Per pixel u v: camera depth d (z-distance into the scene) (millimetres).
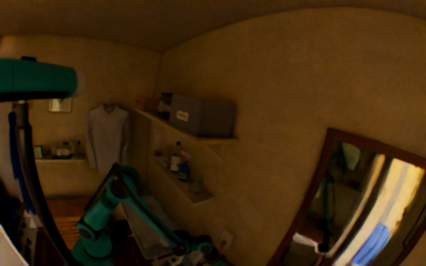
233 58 837
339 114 450
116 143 1421
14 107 591
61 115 1069
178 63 1333
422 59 151
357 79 386
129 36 1151
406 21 154
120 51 1333
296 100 580
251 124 751
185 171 1018
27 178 186
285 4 514
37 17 372
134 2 607
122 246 1391
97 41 1122
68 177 1210
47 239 822
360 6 293
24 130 176
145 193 1450
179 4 662
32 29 476
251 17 714
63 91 261
